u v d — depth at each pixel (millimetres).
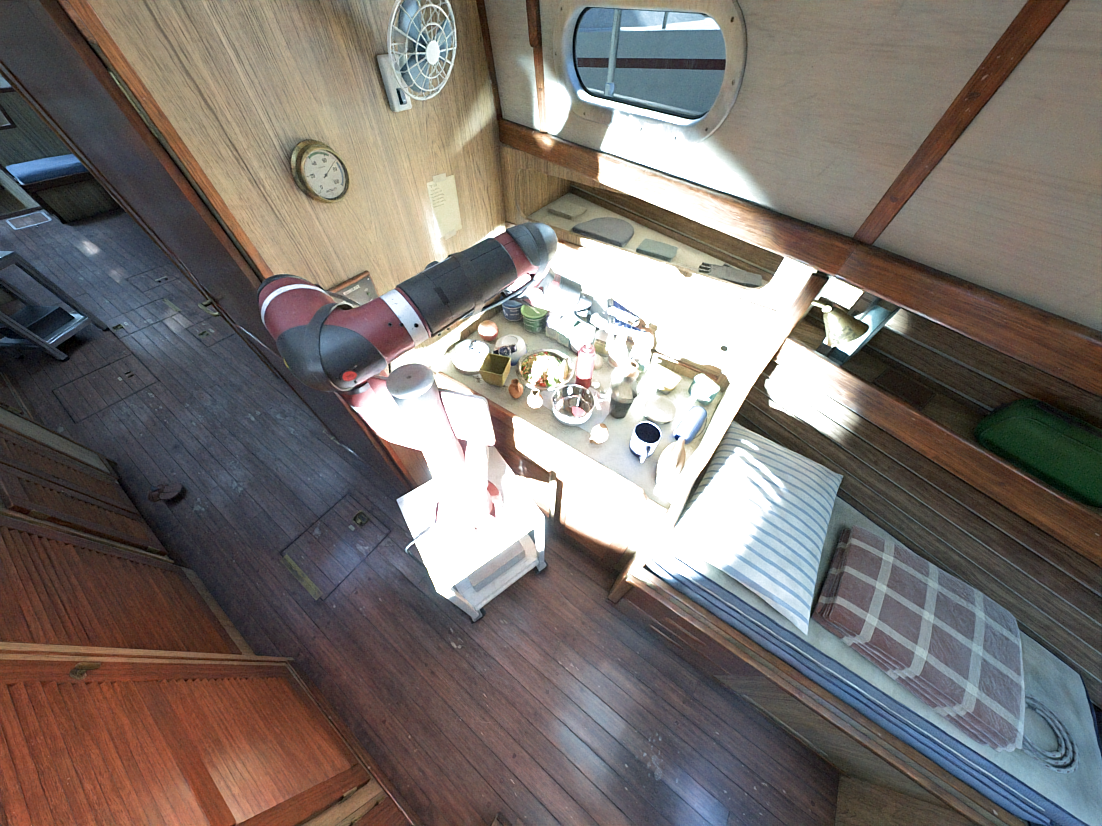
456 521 973
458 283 521
